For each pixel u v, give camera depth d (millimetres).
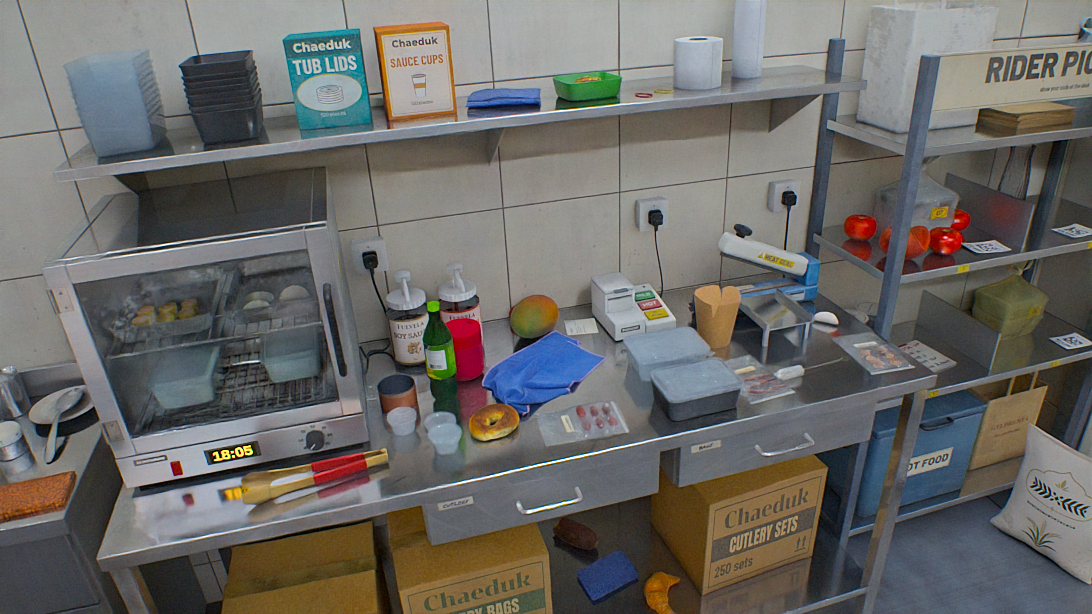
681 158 1827
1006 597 2015
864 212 2062
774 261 1799
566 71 1652
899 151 1623
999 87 1596
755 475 1813
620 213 1848
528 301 1751
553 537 2089
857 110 1909
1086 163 2153
